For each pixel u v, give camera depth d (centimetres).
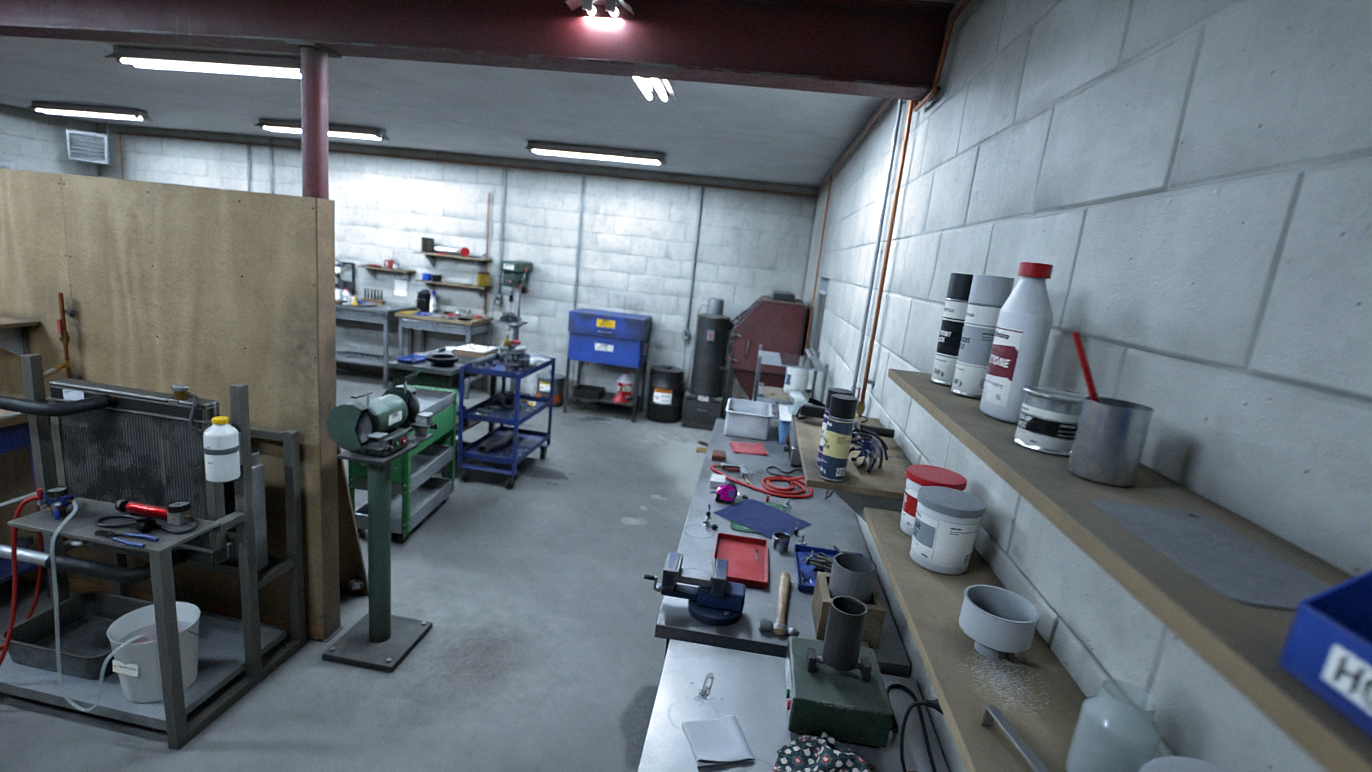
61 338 251.3
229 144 724.3
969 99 165.3
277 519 261.5
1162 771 47.6
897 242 233.8
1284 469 55.4
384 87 398.1
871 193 308.5
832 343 384.5
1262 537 54.1
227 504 241.0
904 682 145.4
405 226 717.8
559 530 401.9
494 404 490.3
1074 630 85.5
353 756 213.5
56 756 198.2
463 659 269.7
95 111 597.6
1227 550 49.9
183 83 447.3
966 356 107.2
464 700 245.8
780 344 535.9
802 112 350.2
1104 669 78.4
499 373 442.2
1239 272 63.9
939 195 183.5
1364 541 47.2
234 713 225.5
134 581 211.9
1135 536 51.3
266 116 566.6
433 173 701.7
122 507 211.3
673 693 133.6
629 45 212.3
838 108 332.9
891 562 113.2
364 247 728.9
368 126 567.3
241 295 243.2
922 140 213.2
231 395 215.7
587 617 310.8
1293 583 44.8
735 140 453.4
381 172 708.8
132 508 209.5
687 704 130.8
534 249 705.0
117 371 257.1
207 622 258.6
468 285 706.0
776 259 675.2
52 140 695.3
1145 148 83.1
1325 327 53.0
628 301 703.6
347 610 294.3
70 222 246.2
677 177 670.6
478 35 217.6
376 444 237.9
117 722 214.7
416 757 216.2
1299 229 56.8
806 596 179.5
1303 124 57.8
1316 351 53.6
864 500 163.7
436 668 262.1
